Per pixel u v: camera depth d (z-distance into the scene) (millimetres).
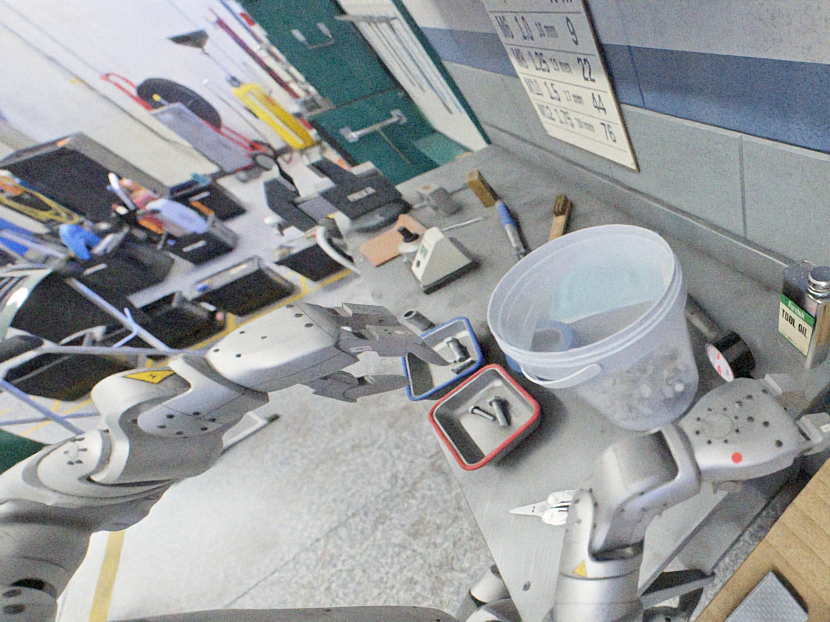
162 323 2152
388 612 320
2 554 217
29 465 239
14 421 1385
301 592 1238
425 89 1257
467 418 443
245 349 261
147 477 246
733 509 993
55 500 245
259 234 3218
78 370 2041
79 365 2034
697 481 202
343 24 1388
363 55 1464
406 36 981
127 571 1380
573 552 197
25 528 234
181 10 3706
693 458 202
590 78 510
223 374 254
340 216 918
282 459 1608
